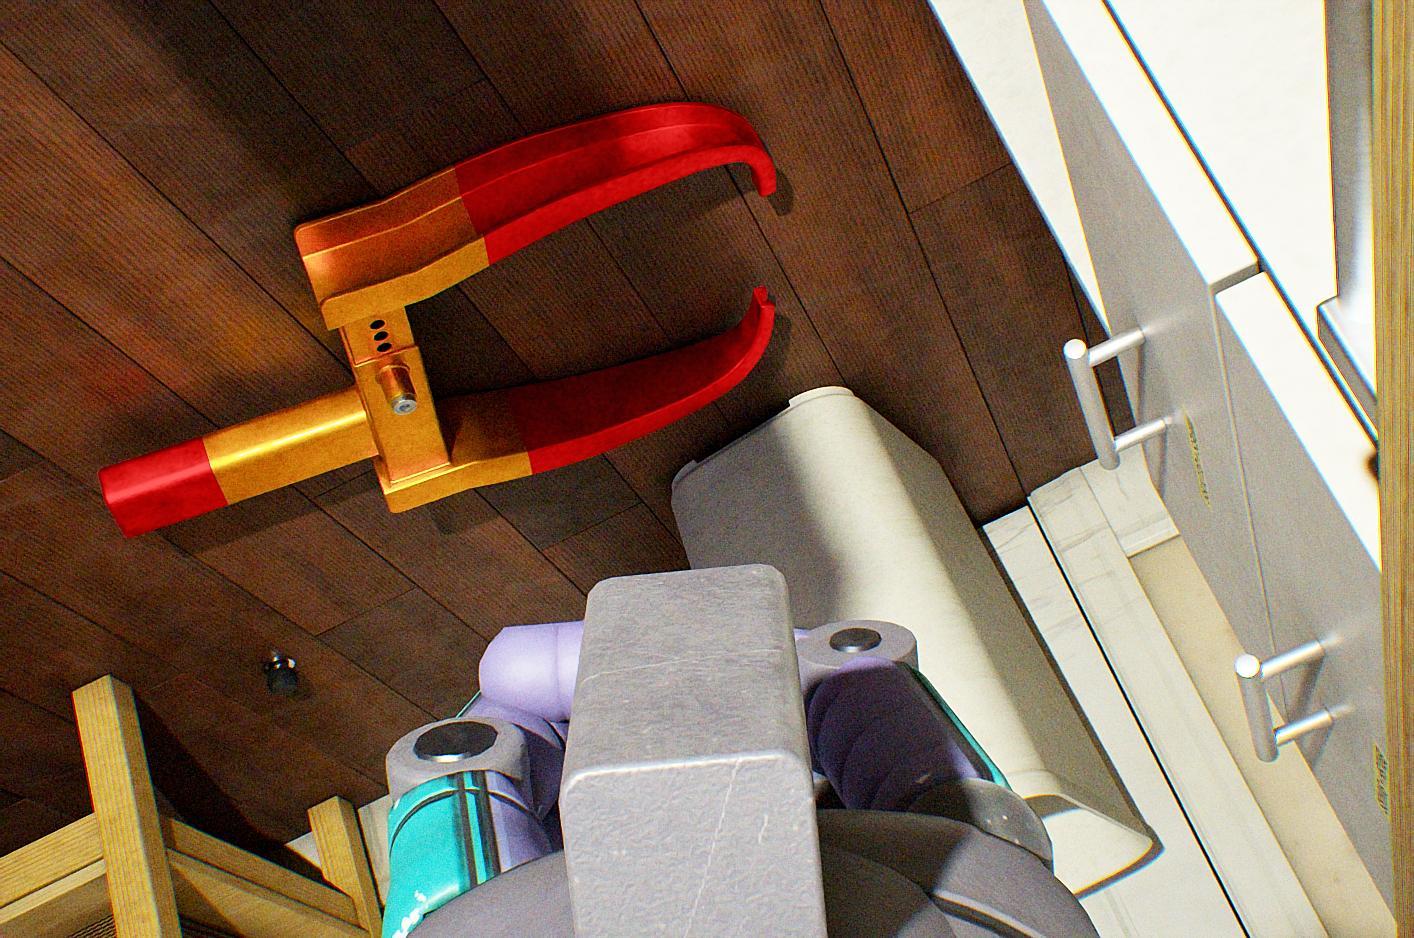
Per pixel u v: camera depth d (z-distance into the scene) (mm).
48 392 1655
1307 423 623
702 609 131
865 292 1948
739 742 111
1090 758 2041
